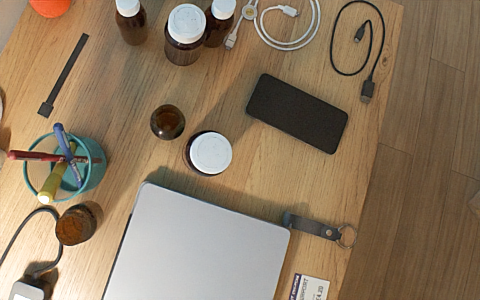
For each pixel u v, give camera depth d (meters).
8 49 0.491
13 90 0.477
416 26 1.313
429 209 1.149
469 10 1.337
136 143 0.463
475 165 1.187
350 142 0.467
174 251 0.412
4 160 0.451
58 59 0.488
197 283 0.404
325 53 0.497
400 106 1.236
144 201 0.425
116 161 0.457
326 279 0.425
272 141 0.466
